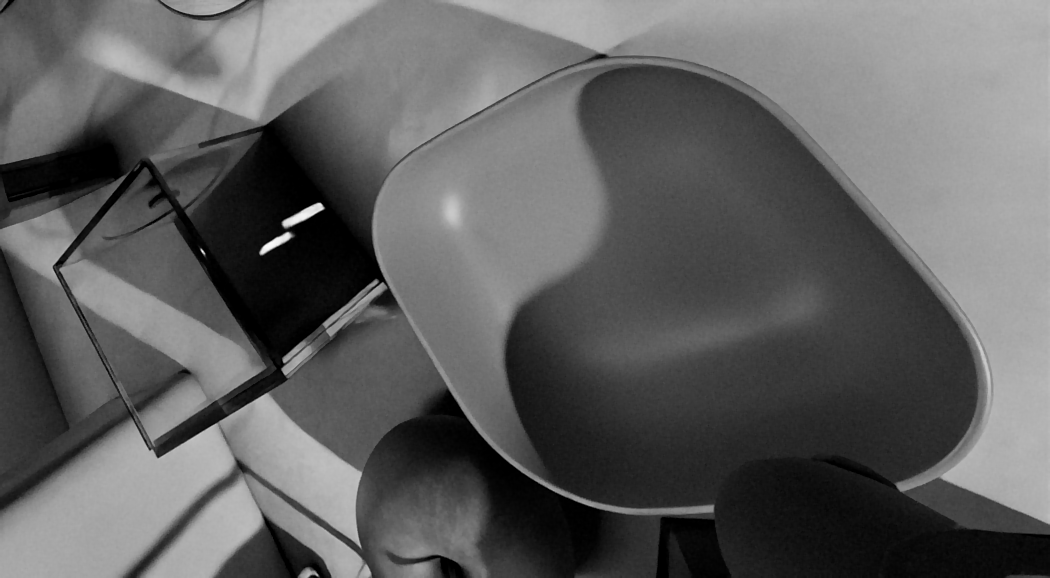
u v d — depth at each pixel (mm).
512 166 184
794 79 146
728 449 140
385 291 224
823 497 61
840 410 131
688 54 158
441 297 184
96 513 232
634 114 162
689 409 154
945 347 112
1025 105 123
